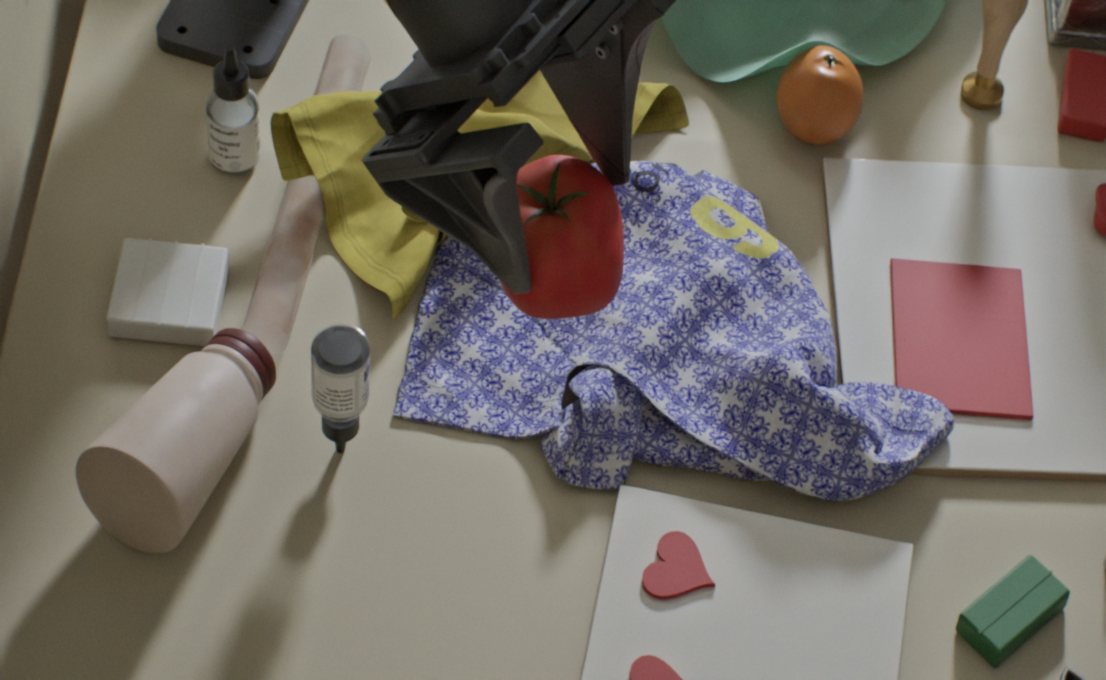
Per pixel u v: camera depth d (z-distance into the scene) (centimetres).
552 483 130.4
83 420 130.6
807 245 141.3
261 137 143.1
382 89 103.0
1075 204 143.7
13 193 140.6
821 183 144.2
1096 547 130.5
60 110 143.3
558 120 145.2
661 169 140.0
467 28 98.5
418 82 100.4
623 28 102.1
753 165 144.6
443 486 129.8
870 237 141.1
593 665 123.3
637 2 100.3
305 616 124.6
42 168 148.0
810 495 129.7
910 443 131.3
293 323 133.8
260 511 128.1
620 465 130.0
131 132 142.6
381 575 126.3
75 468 128.8
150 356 133.3
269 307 135.9
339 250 138.4
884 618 126.2
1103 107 147.4
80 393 131.6
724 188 142.0
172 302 133.8
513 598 126.1
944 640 126.5
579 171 108.3
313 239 136.6
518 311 136.6
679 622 125.1
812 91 142.1
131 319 132.9
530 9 98.5
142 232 138.3
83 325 134.2
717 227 137.6
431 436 131.6
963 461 132.3
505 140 96.3
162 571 125.5
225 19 146.9
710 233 137.2
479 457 131.0
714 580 126.7
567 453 129.4
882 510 130.9
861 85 143.9
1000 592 126.7
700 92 147.7
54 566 125.2
